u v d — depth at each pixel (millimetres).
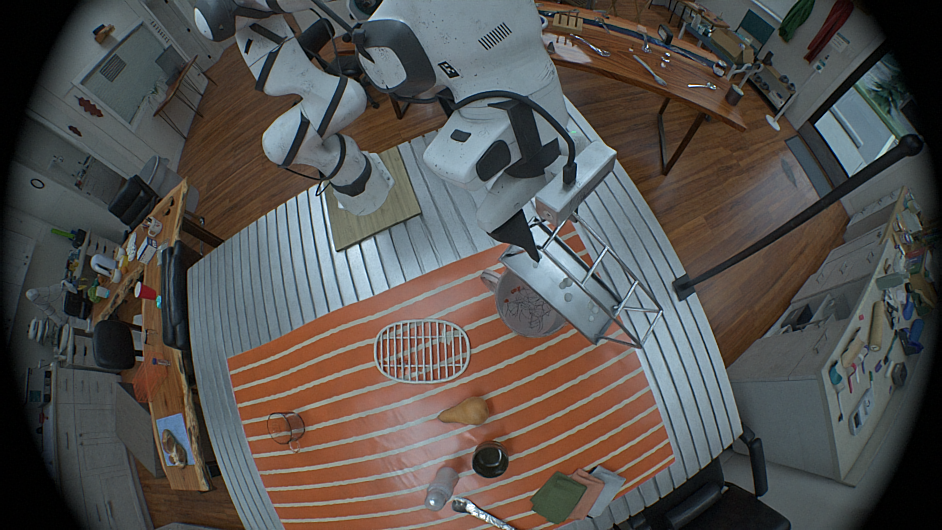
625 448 594
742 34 1909
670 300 710
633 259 756
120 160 1549
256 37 331
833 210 1536
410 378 693
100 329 916
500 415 658
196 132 2704
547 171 255
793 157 1773
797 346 815
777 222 1595
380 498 603
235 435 670
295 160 560
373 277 794
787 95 1780
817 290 1048
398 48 180
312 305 787
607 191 812
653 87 1136
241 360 749
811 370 590
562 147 279
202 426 1343
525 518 561
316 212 882
